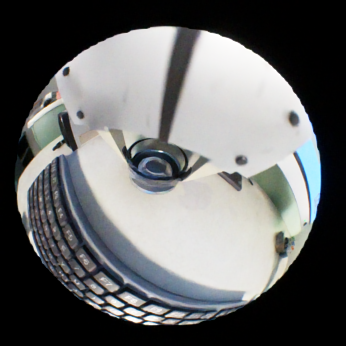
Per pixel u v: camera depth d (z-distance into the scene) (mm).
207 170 74
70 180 79
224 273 56
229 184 159
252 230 103
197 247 81
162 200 109
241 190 159
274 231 104
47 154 83
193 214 106
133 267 54
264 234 98
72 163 100
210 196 130
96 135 147
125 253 62
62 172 68
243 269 55
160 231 86
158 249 73
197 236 89
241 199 143
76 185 85
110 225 75
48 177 51
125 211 89
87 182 94
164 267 61
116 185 105
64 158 83
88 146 131
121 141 84
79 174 95
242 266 59
